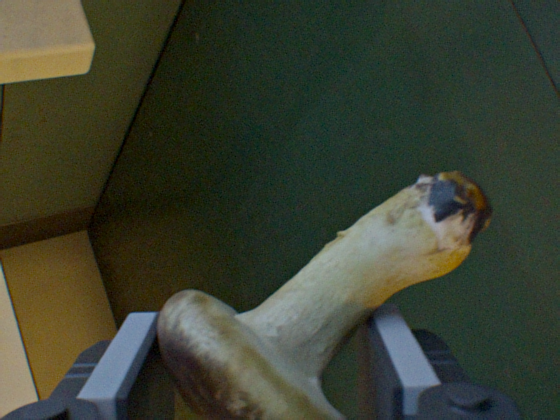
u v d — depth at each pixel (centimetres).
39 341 87.6
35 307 88.9
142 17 51.0
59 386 10.0
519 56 25.2
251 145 45.8
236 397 9.6
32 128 61.1
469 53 27.2
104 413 8.7
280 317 10.8
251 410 9.7
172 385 12.4
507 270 28.2
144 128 64.1
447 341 32.5
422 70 29.9
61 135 64.7
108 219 83.3
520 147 26.0
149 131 62.6
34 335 87.6
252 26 42.1
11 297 88.3
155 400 10.7
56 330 88.9
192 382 9.9
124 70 57.5
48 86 55.3
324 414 10.2
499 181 27.3
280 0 38.7
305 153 40.0
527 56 24.9
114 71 57.0
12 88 53.6
